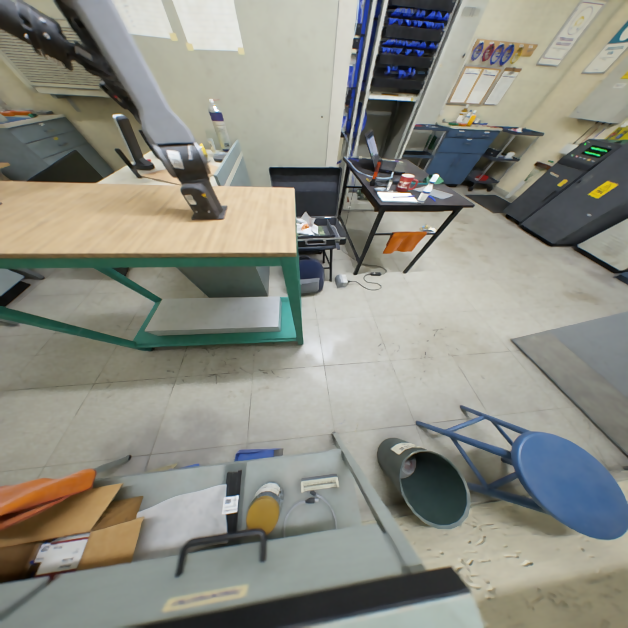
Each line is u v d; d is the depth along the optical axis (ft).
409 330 4.336
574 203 6.157
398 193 3.540
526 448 1.876
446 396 3.449
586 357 3.189
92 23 0.777
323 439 2.956
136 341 3.381
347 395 3.384
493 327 4.499
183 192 1.262
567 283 5.674
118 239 1.255
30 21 1.073
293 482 1.970
